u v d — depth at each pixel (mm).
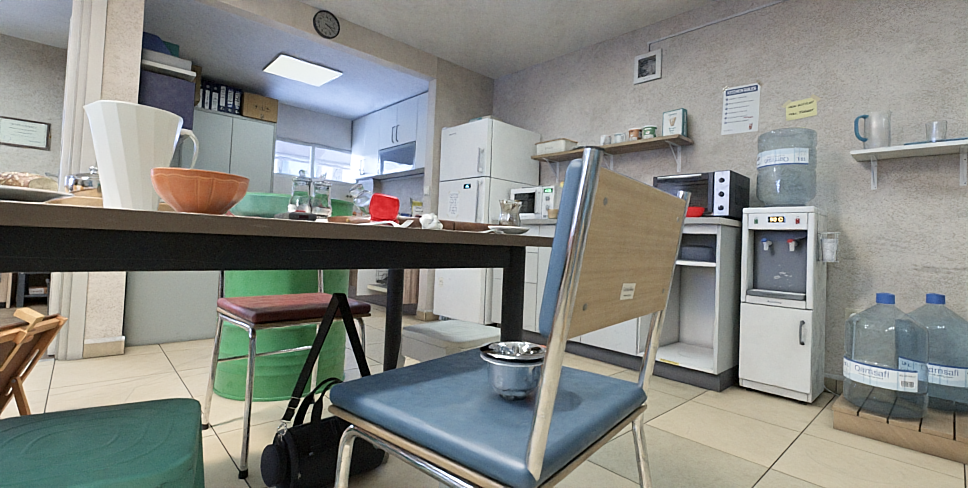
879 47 2288
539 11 3133
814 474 1465
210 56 4210
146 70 2815
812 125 2482
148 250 633
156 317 2735
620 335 2636
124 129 777
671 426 1812
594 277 503
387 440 619
